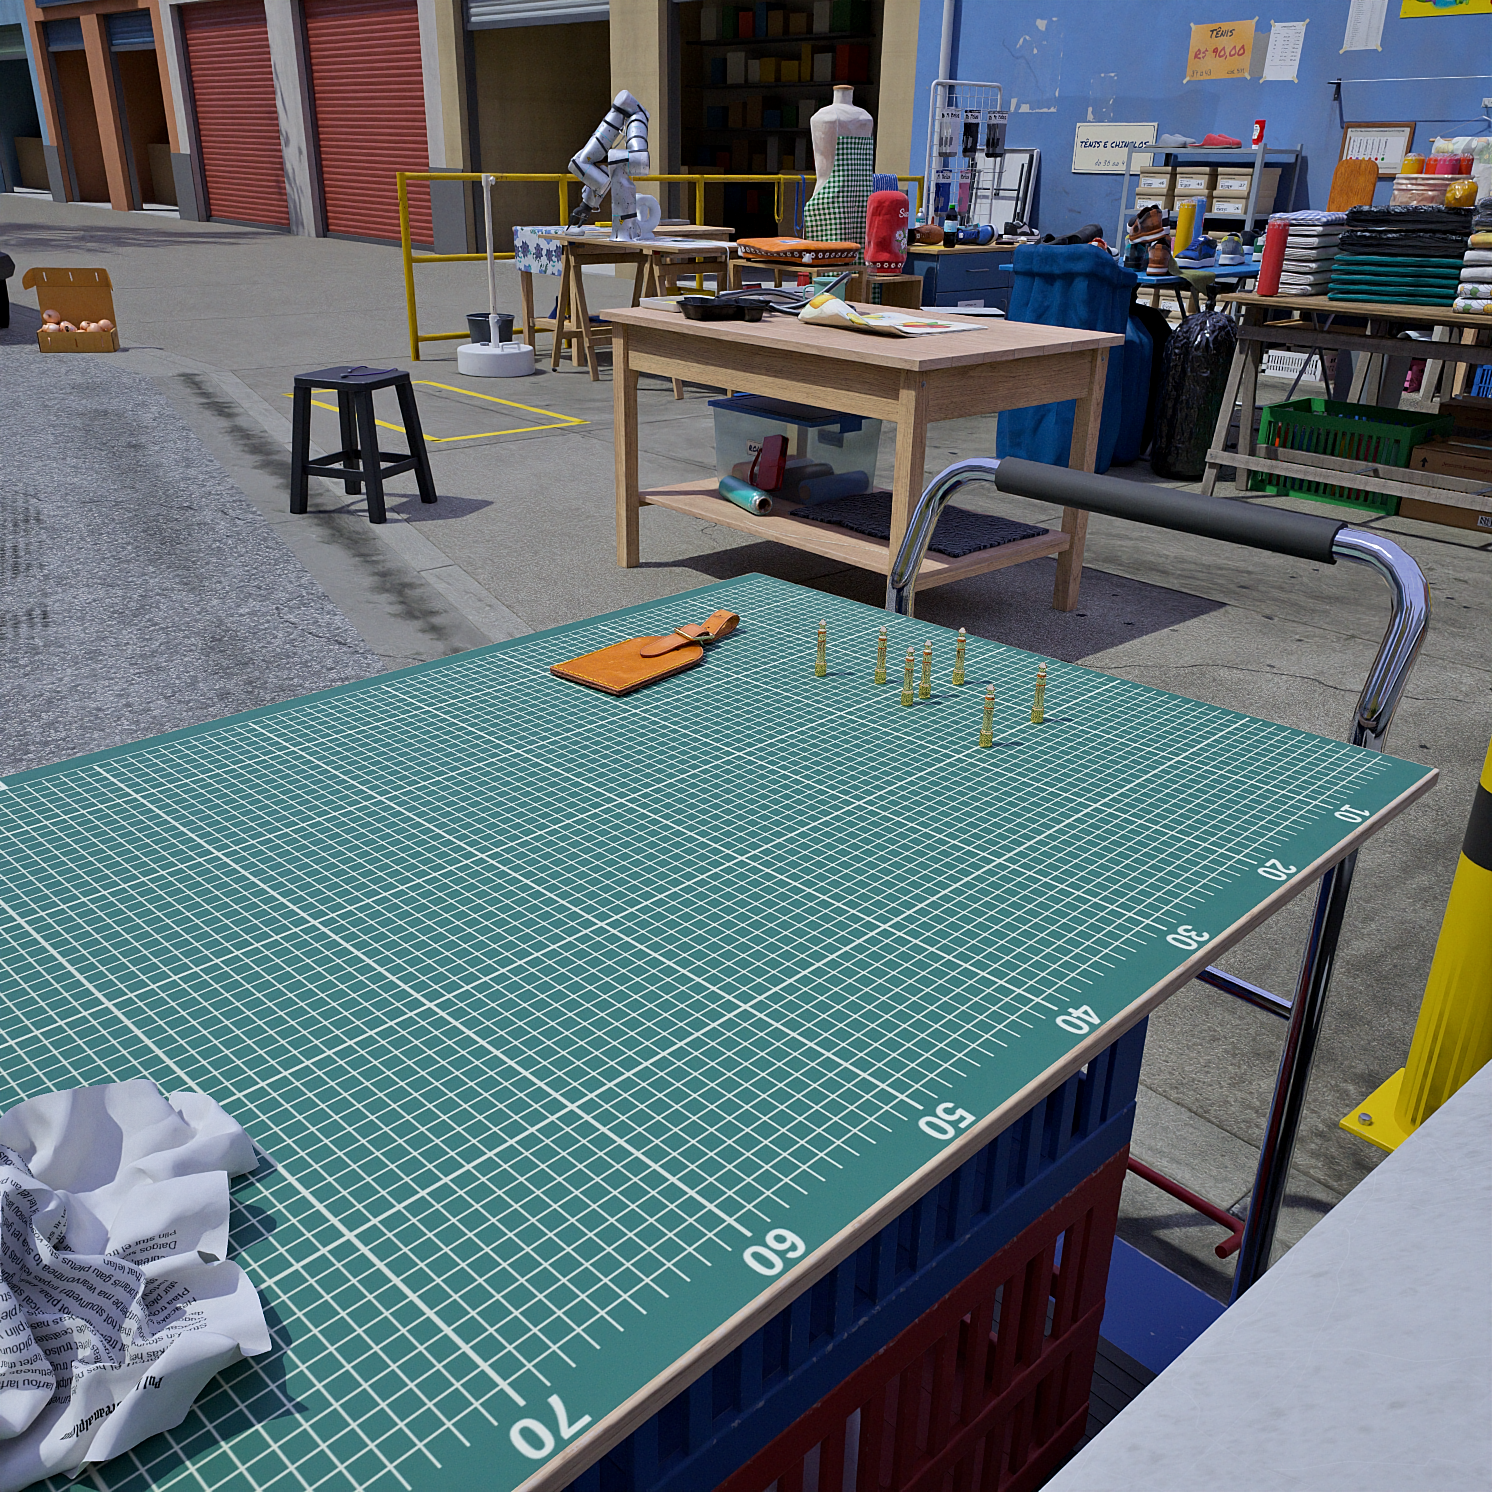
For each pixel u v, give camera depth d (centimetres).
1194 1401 30.4
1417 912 232.0
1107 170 915.6
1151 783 83.8
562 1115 54.0
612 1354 43.5
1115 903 70.2
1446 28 749.6
